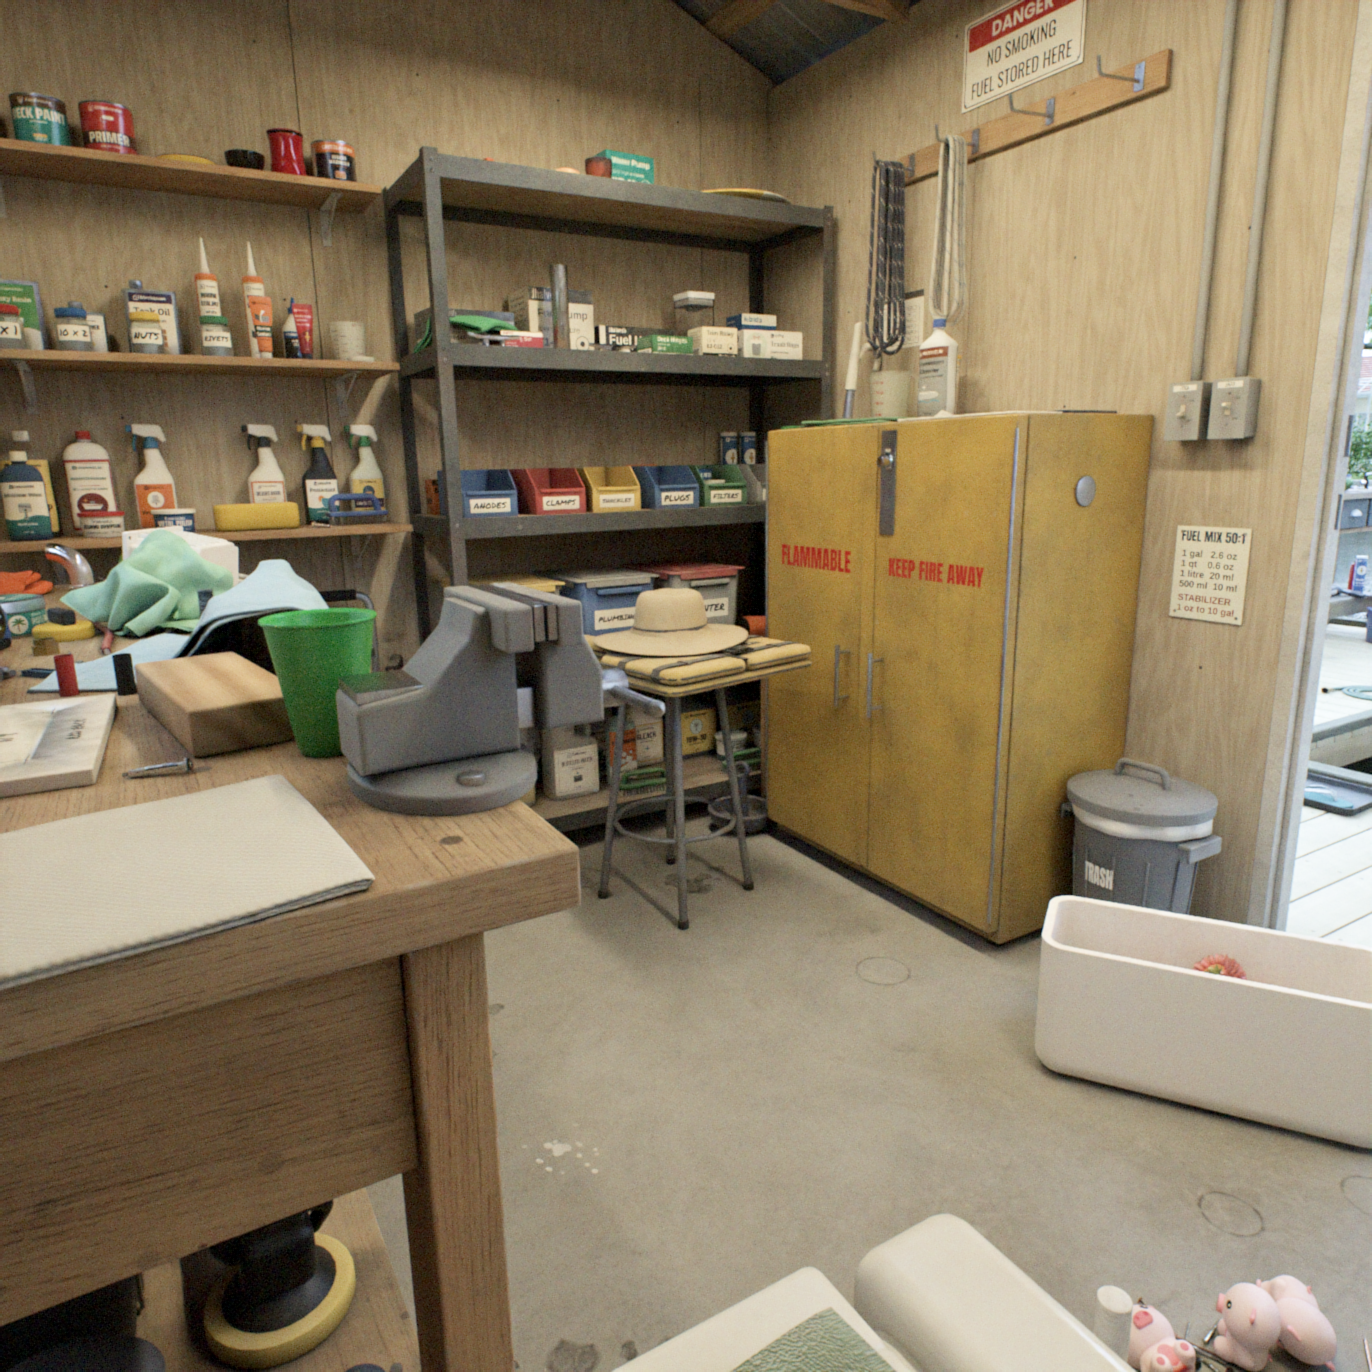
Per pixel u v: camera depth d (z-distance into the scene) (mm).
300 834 539
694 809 3109
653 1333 1237
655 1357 284
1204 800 1954
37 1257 481
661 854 2755
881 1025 1900
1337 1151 1533
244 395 2490
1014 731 2039
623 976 2102
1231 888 2073
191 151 2335
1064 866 2217
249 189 2311
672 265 3037
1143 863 1952
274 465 2494
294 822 556
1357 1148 1539
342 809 606
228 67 2342
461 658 621
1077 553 2038
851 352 2745
